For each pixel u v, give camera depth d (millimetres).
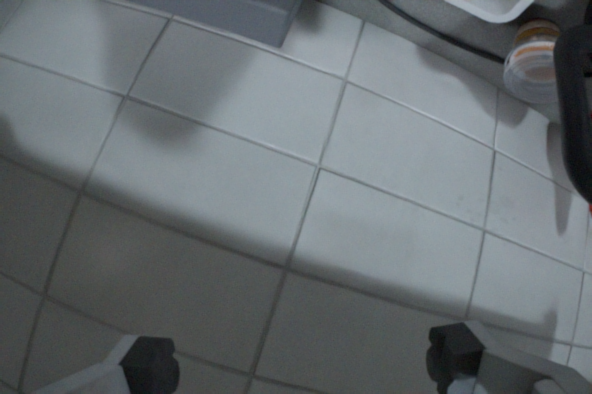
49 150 282
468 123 378
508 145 384
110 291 269
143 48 322
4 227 258
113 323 263
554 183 390
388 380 297
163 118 311
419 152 355
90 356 252
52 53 301
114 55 314
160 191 296
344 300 306
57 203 274
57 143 285
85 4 320
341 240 318
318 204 321
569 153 181
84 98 299
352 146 341
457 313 324
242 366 277
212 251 294
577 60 194
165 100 315
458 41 343
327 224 319
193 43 333
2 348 233
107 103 303
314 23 366
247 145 320
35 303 251
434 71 384
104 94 304
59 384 63
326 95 348
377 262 320
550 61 241
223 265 293
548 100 284
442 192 350
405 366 302
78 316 258
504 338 329
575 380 55
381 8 342
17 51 294
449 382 78
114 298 268
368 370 295
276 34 266
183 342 272
